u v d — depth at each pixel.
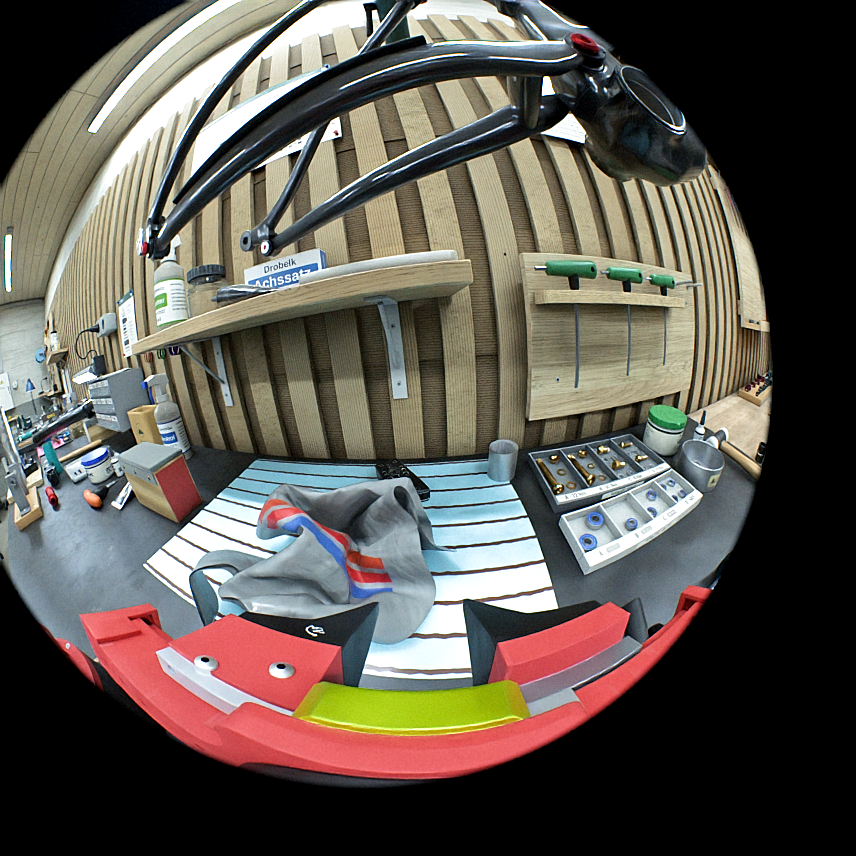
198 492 0.337
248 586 0.148
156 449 0.318
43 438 0.459
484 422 0.416
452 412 0.407
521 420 0.381
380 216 0.360
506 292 0.343
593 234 0.270
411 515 0.206
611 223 0.249
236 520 0.299
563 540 0.178
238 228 0.417
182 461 0.319
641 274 0.205
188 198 0.117
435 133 0.307
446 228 0.342
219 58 0.312
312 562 0.153
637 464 0.204
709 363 0.192
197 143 0.384
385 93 0.067
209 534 0.264
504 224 0.316
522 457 0.360
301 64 0.290
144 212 0.478
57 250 0.925
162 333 0.308
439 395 0.424
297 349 0.444
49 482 0.260
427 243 0.368
